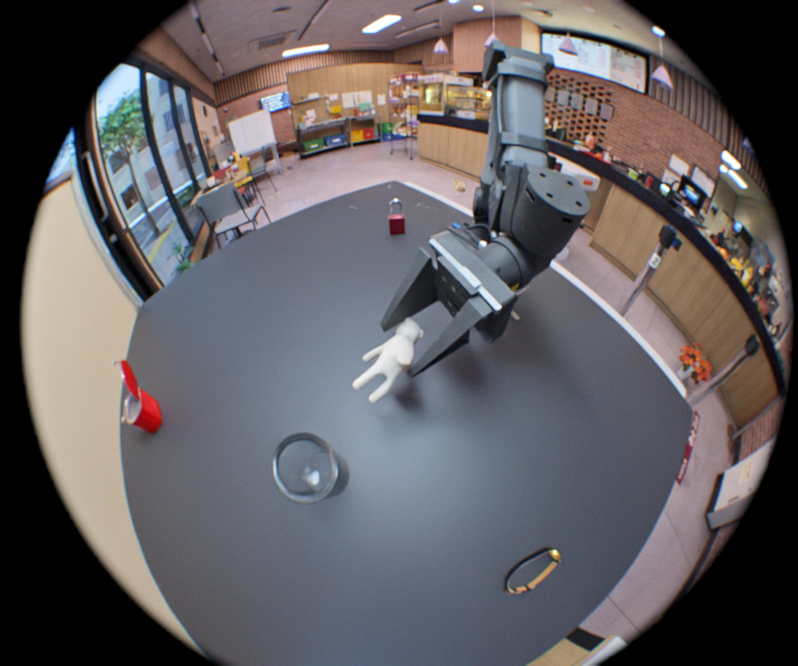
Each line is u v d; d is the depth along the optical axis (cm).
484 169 36.4
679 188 94.3
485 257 21.3
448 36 279.1
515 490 22.7
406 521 21.3
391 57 450.0
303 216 66.9
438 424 28.8
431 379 32.9
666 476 17.1
